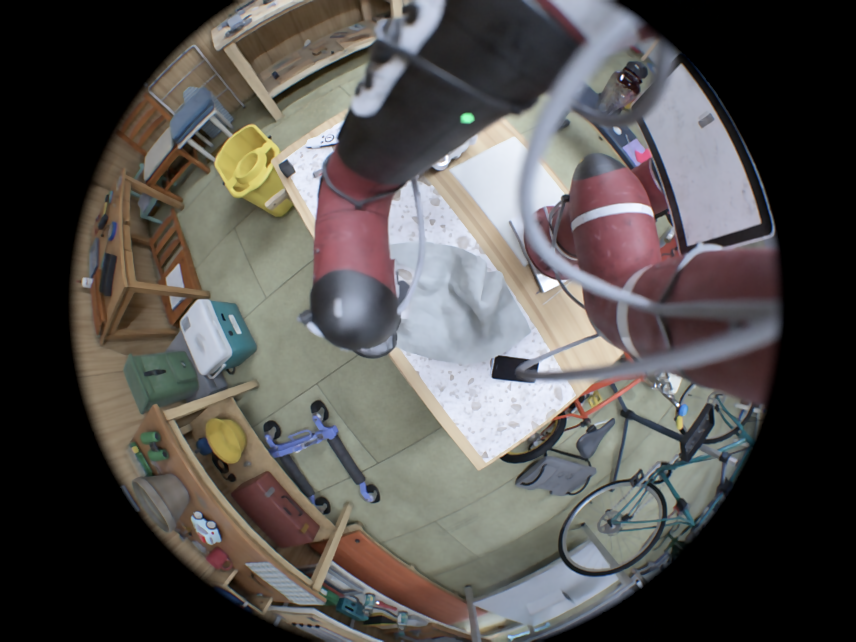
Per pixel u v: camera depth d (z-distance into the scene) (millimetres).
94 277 604
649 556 1203
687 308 84
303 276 1389
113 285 645
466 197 654
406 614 799
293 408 1347
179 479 541
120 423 573
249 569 515
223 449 1002
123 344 839
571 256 531
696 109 122
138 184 875
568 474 1185
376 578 1179
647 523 1257
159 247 1335
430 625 787
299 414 1345
